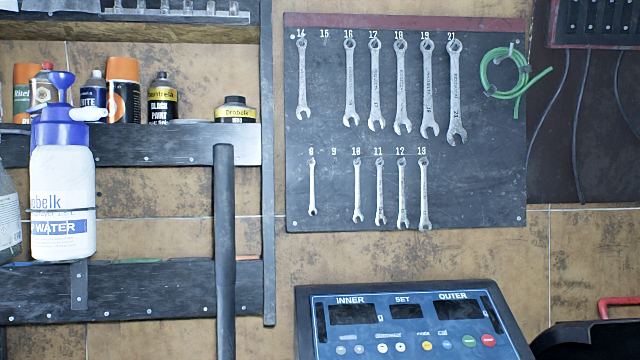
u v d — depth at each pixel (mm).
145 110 1063
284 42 1031
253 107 1087
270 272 912
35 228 766
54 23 888
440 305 1072
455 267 1203
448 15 1088
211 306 897
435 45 1068
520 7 1102
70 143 779
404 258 1188
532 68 1122
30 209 762
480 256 1210
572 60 1128
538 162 1179
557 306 1235
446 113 1073
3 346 1065
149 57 1038
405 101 1039
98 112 765
